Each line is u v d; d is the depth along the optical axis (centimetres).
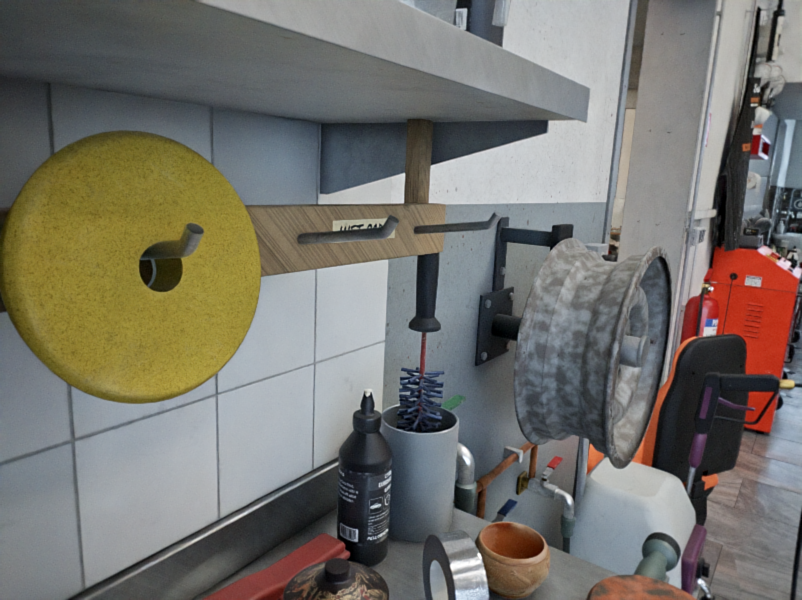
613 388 88.7
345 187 69.8
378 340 87.2
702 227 280.6
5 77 43.7
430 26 32.3
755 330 332.8
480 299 112.6
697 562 143.5
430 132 60.4
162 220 29.4
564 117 52.7
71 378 26.2
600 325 91.3
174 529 62.5
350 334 81.6
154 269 31.9
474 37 36.1
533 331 96.4
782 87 364.0
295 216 44.3
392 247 54.9
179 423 60.9
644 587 66.3
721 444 180.5
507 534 73.4
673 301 268.3
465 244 105.3
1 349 46.3
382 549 72.2
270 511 72.6
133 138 28.2
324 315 76.6
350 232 41.8
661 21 255.1
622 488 147.2
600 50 145.1
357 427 69.6
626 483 149.8
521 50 111.2
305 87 41.9
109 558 56.8
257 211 41.3
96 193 26.8
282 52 30.0
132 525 58.3
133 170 28.2
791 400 400.6
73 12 24.0
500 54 39.1
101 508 55.3
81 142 26.6
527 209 124.6
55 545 52.3
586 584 70.4
